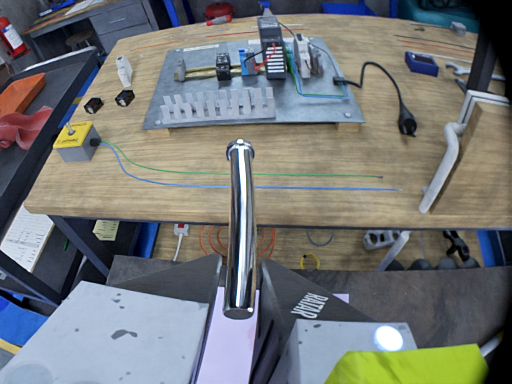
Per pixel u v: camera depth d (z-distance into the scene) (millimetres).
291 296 59
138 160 515
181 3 2246
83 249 723
